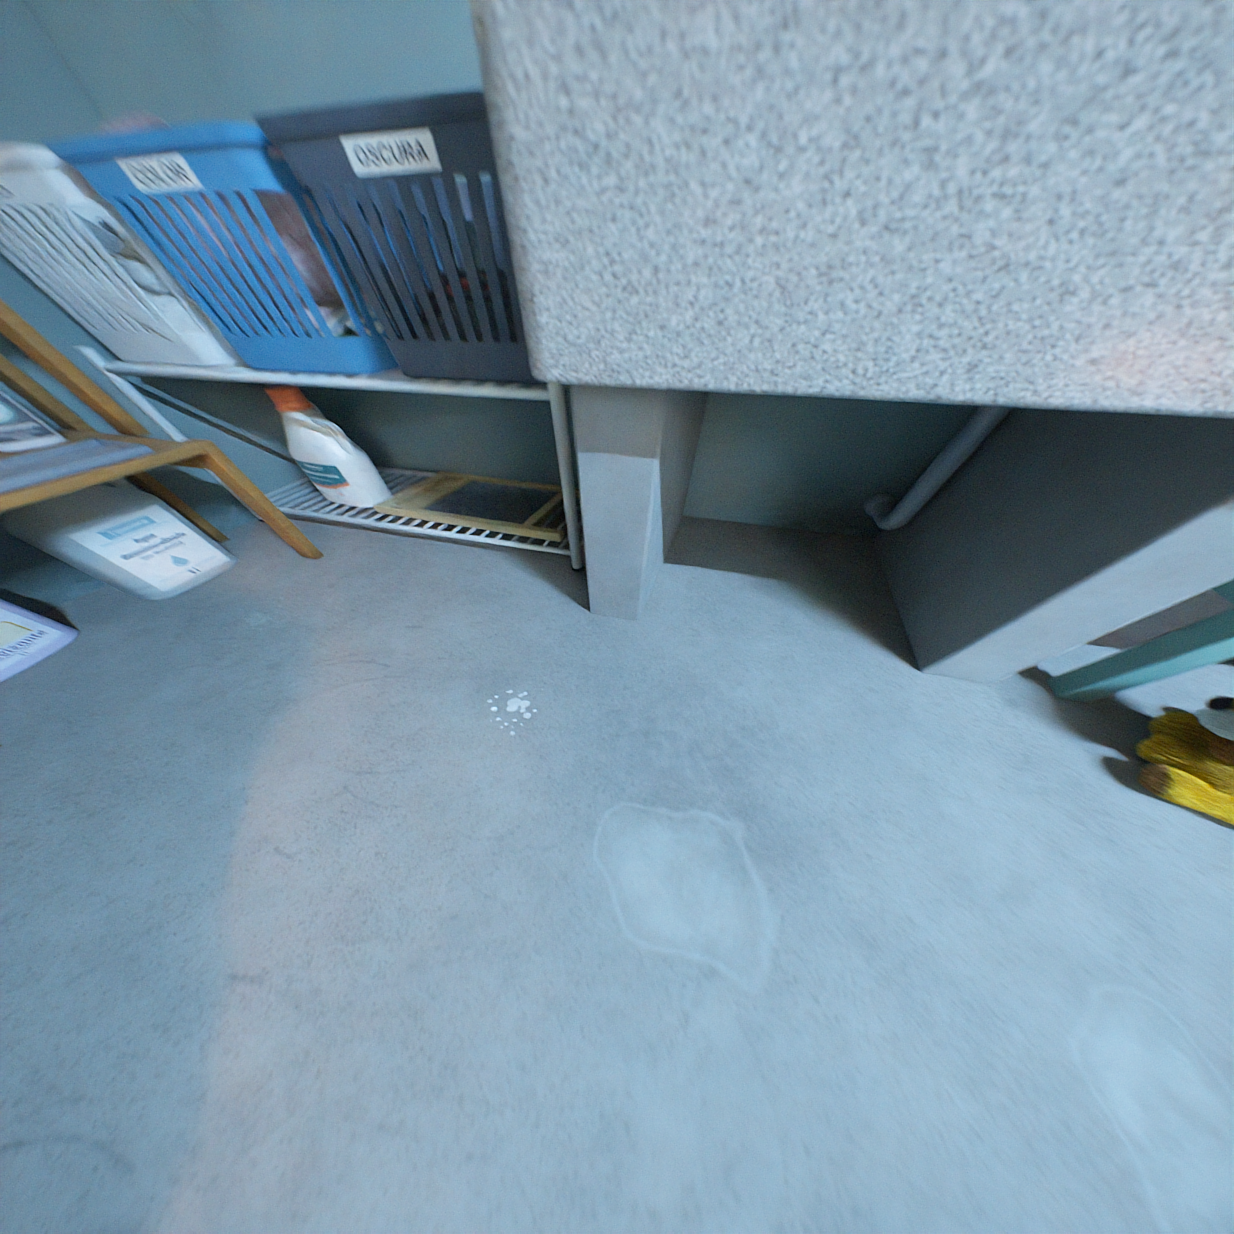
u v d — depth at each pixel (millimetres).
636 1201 258
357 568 843
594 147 203
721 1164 269
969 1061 305
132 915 377
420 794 466
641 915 376
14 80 562
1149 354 215
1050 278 201
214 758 503
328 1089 295
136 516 681
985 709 558
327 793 468
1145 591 392
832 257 215
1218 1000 330
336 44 510
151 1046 312
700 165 199
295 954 355
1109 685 522
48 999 333
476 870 405
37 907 382
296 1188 262
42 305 636
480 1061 305
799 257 218
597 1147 275
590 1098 291
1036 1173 266
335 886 395
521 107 198
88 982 341
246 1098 292
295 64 534
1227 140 158
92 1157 272
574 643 663
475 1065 304
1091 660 630
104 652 650
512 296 438
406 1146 275
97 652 650
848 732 530
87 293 583
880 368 252
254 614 725
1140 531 360
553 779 480
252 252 468
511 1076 299
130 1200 259
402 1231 250
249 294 516
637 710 558
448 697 577
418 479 1186
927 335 232
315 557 864
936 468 641
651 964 349
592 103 191
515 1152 273
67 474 511
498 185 360
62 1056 308
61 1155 273
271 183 411
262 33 518
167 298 580
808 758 501
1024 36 151
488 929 368
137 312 585
